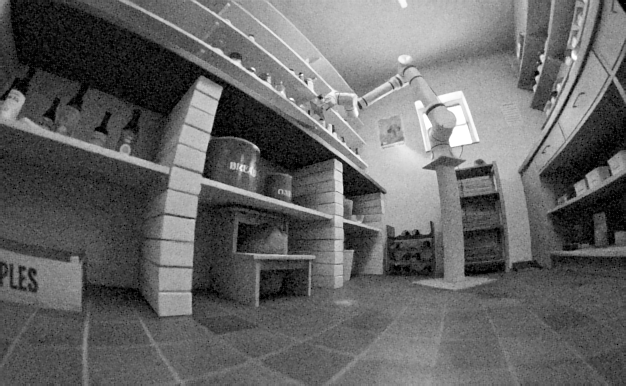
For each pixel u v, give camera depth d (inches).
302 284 41.07
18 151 10.82
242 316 24.32
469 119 74.01
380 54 82.31
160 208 22.95
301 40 64.15
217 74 27.46
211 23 37.26
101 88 23.87
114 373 6.87
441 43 68.06
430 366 10.97
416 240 76.50
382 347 15.63
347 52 83.61
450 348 12.92
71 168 18.77
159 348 11.97
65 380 3.88
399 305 29.89
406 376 10.38
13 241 10.85
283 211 44.47
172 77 26.11
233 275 34.00
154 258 21.76
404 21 62.11
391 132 91.68
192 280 36.97
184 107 26.78
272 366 12.70
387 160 90.79
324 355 14.83
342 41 77.52
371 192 87.10
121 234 27.93
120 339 11.05
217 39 42.45
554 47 23.16
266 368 12.42
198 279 38.04
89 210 23.67
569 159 26.51
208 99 27.53
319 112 54.61
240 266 33.21
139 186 27.98
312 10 62.63
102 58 18.13
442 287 38.09
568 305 10.95
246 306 29.39
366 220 86.48
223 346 15.05
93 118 24.08
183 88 29.01
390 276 69.64
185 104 26.94
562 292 15.10
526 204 50.94
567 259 25.50
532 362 6.47
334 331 20.54
